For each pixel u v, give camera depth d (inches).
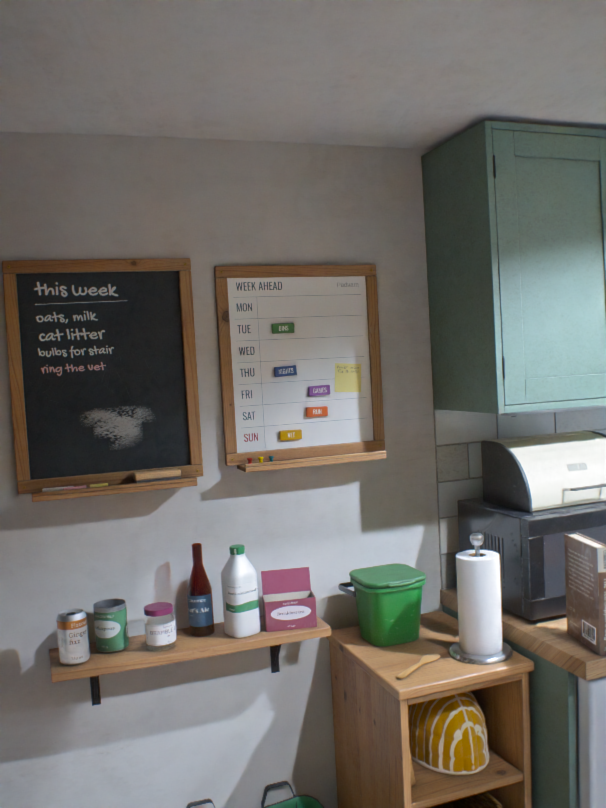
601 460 79.29
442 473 85.35
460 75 62.05
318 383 80.17
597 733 64.57
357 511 82.44
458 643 73.30
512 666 68.35
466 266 76.68
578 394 76.27
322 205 80.08
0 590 70.67
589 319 76.74
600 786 64.91
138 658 68.73
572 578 68.54
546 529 72.63
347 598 82.37
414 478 84.60
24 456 70.39
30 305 70.54
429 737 71.64
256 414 78.05
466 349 77.79
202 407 76.52
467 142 74.82
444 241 80.31
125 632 70.97
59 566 72.38
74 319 71.87
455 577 86.34
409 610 75.21
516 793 71.14
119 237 73.33
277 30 51.88
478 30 53.40
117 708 74.56
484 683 67.92
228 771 78.52
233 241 77.05
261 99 65.44
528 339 74.37
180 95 63.31
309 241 79.73
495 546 77.29
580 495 77.04
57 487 70.83
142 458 74.39
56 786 72.80
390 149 82.48
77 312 71.96
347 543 82.17
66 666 67.53
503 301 73.03
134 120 68.92
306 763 81.38
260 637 72.66
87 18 48.28
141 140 73.72
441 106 69.68
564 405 75.73
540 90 66.42
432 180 81.69
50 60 54.42
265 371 78.23
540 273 74.62
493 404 73.90
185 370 75.17
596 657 63.98
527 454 77.75
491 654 69.93
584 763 65.51
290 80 61.36
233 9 48.37
